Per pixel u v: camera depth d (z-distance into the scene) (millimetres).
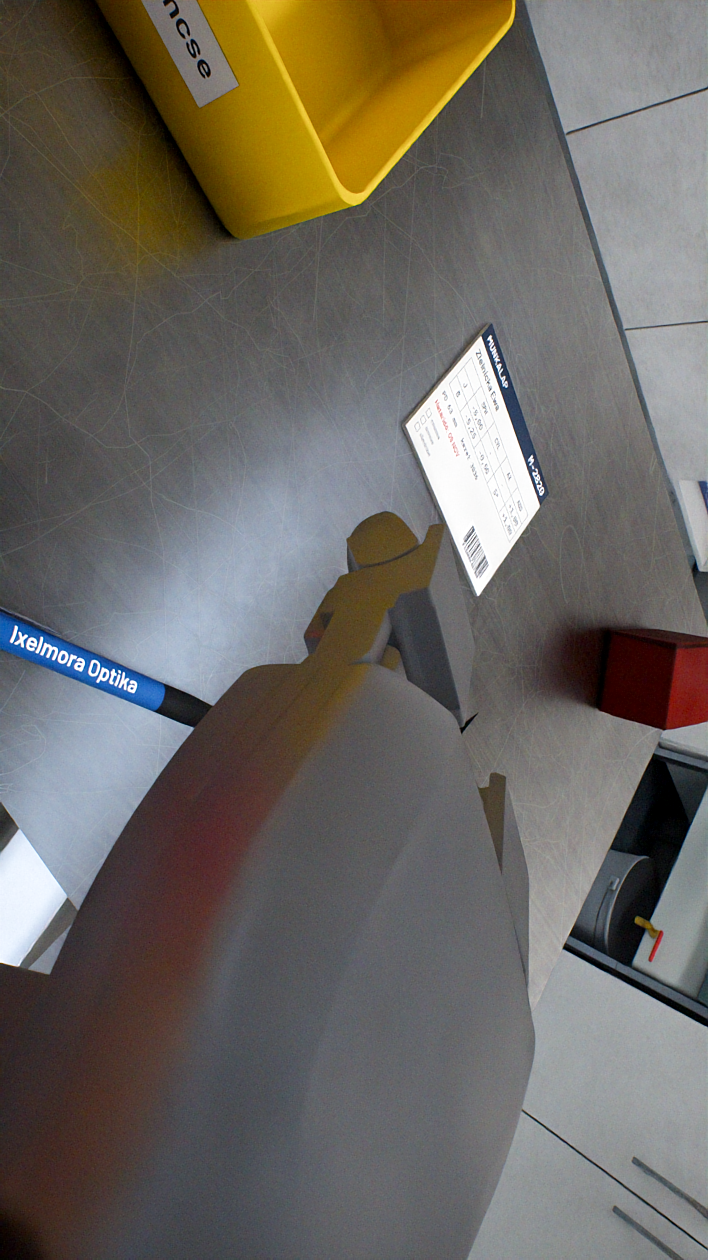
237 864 92
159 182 288
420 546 165
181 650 321
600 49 1561
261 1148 82
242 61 242
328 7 323
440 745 118
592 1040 1887
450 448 409
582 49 1581
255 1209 81
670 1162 1666
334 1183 90
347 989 94
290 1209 84
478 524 432
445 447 406
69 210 268
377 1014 99
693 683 533
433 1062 109
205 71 253
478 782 469
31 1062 90
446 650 148
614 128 1652
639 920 1973
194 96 264
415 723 116
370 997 98
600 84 1607
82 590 290
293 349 338
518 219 426
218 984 85
